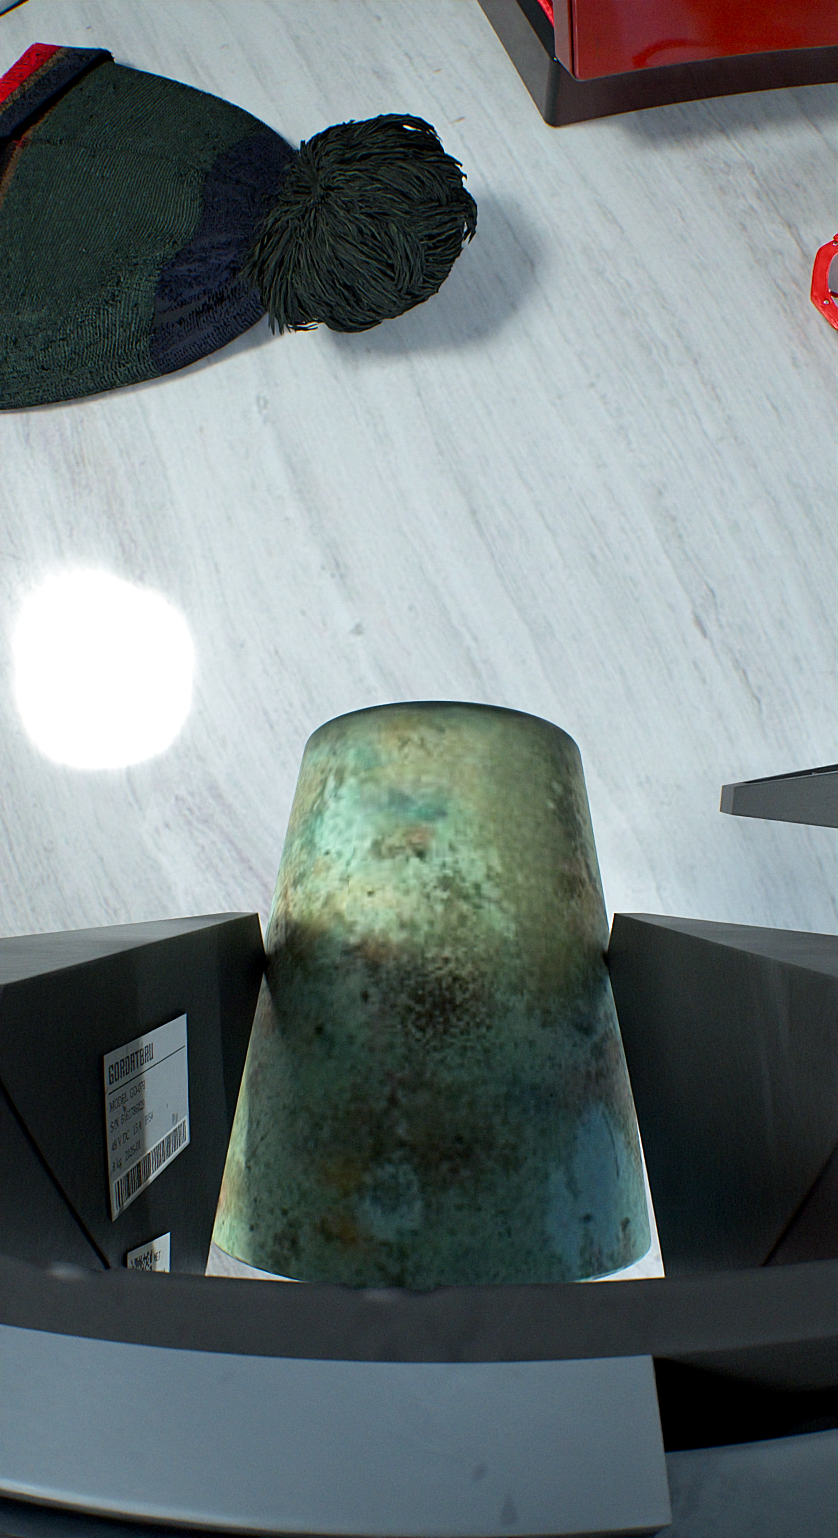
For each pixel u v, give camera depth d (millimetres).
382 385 356
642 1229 134
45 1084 61
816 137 332
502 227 347
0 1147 54
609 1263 123
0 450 367
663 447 351
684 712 359
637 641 358
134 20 346
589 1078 133
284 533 363
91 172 325
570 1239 120
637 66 281
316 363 356
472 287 350
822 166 334
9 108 322
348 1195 119
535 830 143
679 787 361
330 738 154
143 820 376
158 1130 87
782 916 362
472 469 356
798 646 354
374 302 305
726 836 361
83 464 366
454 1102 123
